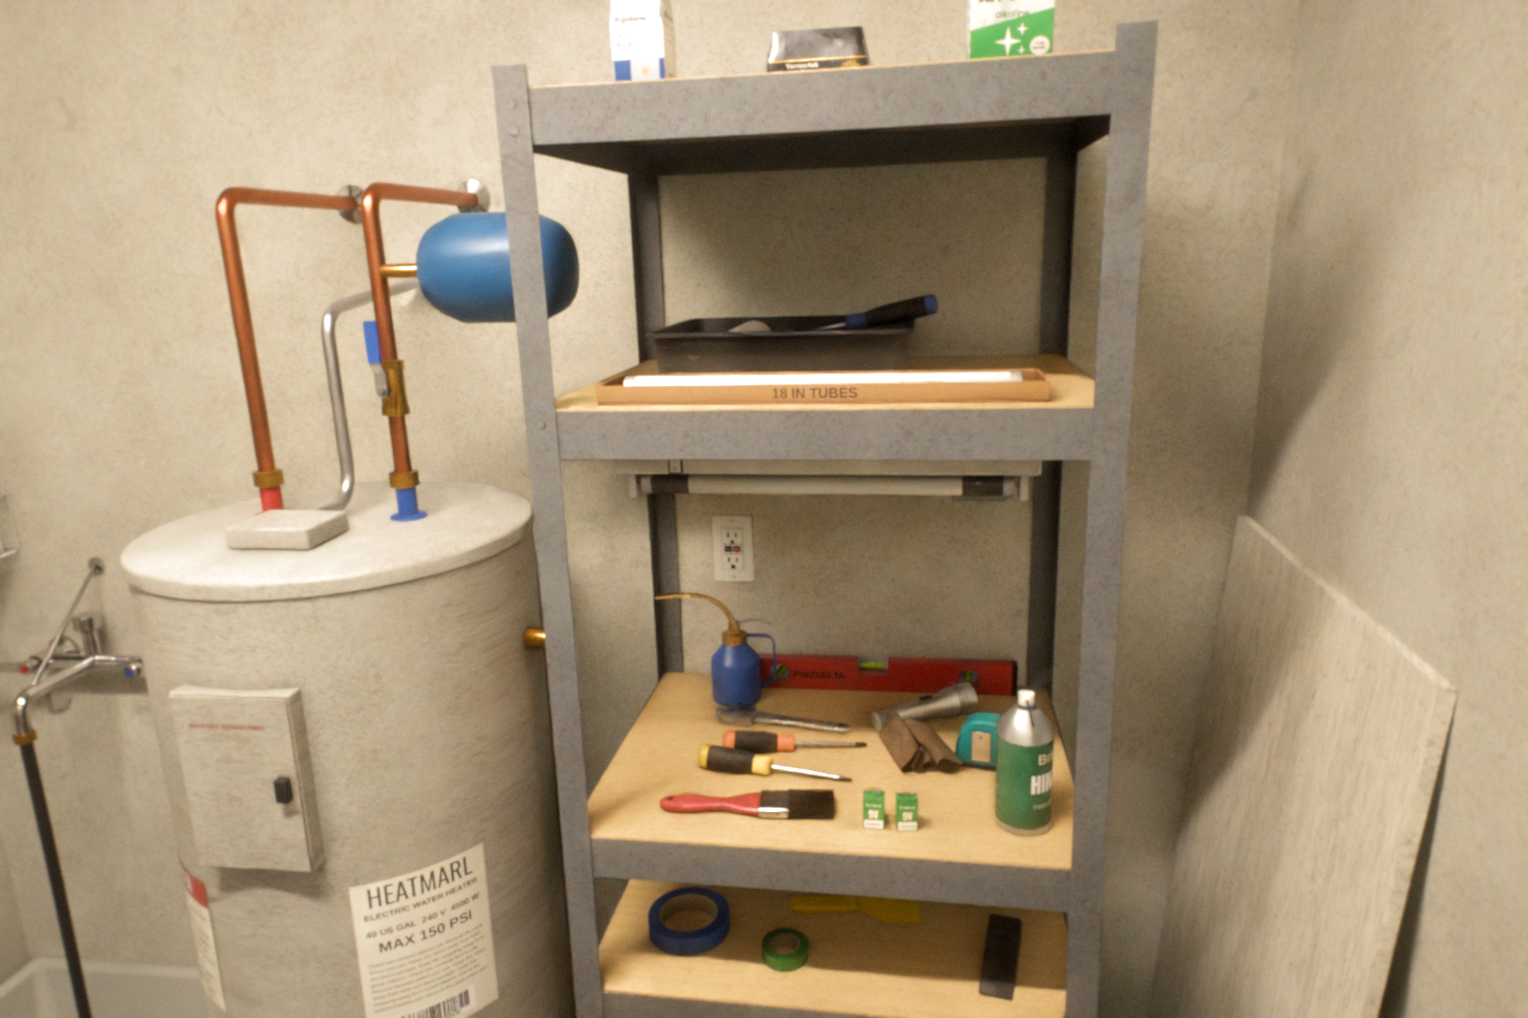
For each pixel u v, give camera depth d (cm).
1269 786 128.4
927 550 159.5
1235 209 140.4
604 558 168.8
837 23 142.4
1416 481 99.7
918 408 104.6
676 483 119.9
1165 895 167.9
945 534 158.4
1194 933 151.9
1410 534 100.8
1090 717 109.4
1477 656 88.9
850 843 120.6
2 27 162.1
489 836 135.1
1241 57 135.8
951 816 125.6
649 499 161.5
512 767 137.5
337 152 158.6
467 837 132.4
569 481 166.3
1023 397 104.8
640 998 128.6
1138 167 95.1
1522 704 82.5
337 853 124.5
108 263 169.5
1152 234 142.8
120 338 172.6
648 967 133.1
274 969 128.5
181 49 158.4
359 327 165.3
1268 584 134.9
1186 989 153.4
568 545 169.2
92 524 182.9
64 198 167.8
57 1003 208.3
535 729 143.1
